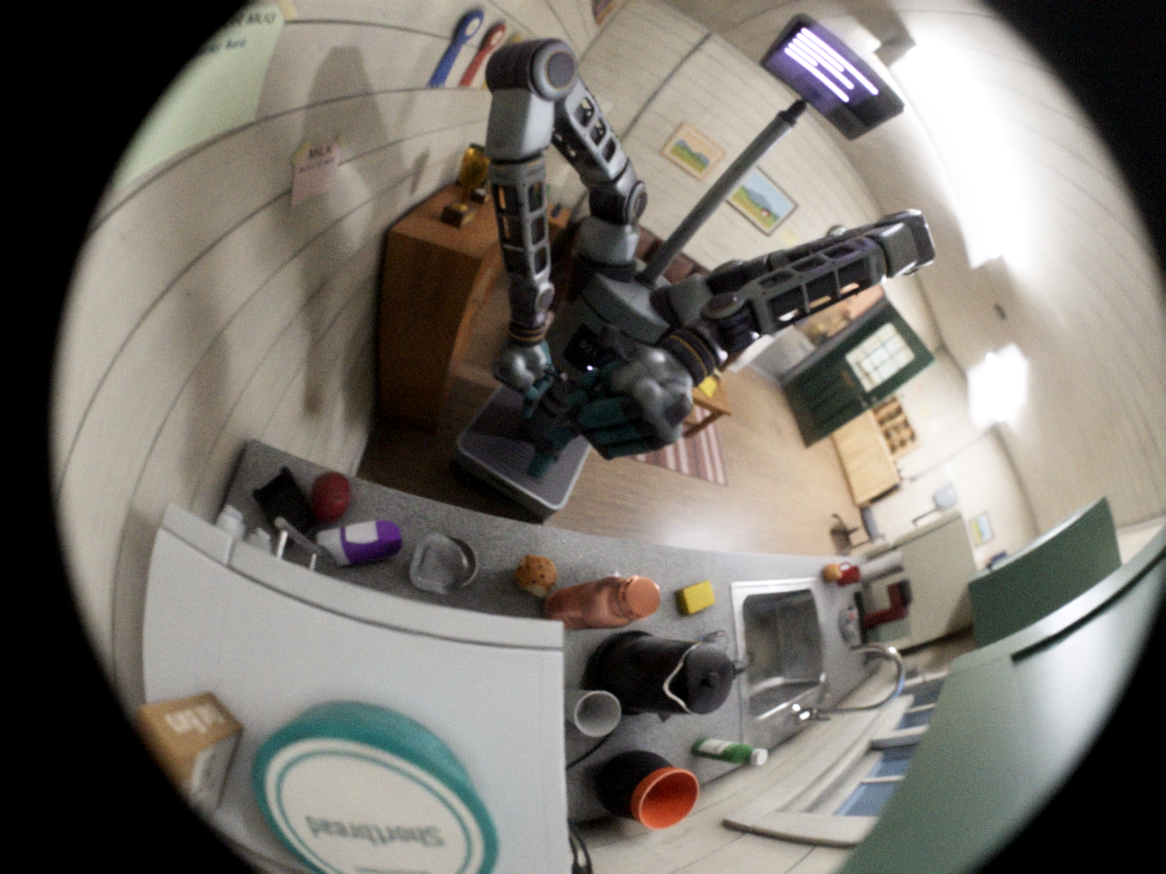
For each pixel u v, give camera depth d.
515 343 0.683
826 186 2.063
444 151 0.721
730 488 2.536
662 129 1.844
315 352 0.562
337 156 0.289
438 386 1.202
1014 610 0.421
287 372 0.457
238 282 0.217
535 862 0.115
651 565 0.707
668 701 0.371
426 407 1.307
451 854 0.067
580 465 1.528
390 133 0.394
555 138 0.451
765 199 2.287
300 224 0.307
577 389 0.469
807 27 0.201
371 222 0.566
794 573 0.979
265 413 0.402
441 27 0.223
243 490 0.306
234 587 0.126
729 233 2.627
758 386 3.935
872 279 0.387
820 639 0.886
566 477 1.453
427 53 0.269
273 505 0.328
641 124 1.812
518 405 1.505
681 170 2.147
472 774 0.163
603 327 0.391
